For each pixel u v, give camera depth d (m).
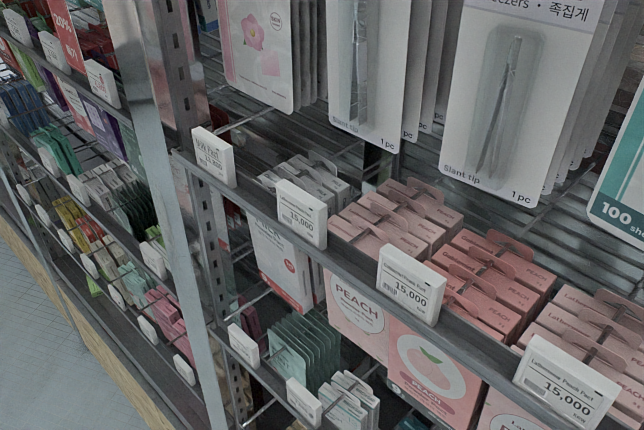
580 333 0.404
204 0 0.554
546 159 0.316
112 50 0.871
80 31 0.860
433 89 0.390
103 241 1.336
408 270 0.320
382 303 0.350
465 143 0.347
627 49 0.332
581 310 0.406
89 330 1.516
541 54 0.283
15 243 1.901
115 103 0.560
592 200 0.295
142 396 1.354
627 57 0.334
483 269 0.441
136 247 0.788
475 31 0.300
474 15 0.295
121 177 1.031
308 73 0.420
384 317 0.512
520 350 0.391
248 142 1.075
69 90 0.899
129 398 1.568
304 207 0.374
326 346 0.722
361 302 0.529
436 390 0.480
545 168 0.320
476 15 0.294
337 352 0.752
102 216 0.844
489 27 0.293
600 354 0.390
